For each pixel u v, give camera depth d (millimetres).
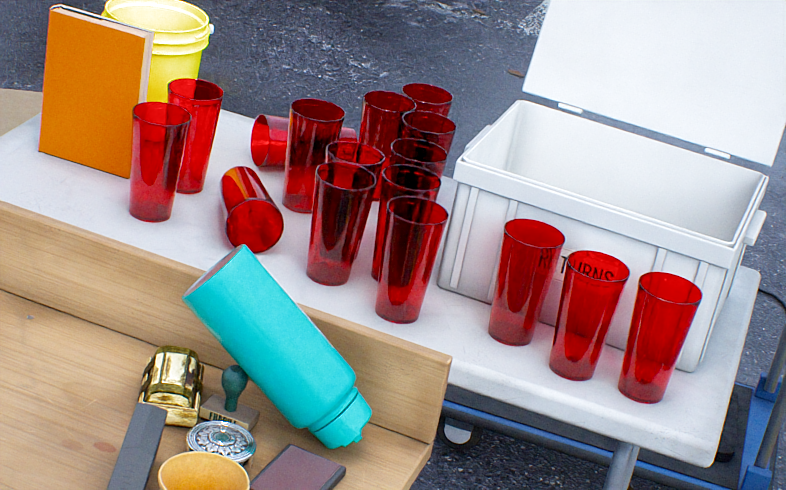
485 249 2280
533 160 2526
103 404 1729
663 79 2442
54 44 2418
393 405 1769
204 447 1644
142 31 2398
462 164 2238
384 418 1780
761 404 3449
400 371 1749
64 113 2460
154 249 2281
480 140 2313
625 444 2235
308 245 2380
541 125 2499
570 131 2485
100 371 1786
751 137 2406
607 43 2465
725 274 2187
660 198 2471
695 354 2222
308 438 1741
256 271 1671
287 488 1627
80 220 2320
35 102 3877
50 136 2484
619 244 2201
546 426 3201
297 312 1688
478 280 2303
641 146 2451
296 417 1688
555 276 2255
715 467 3178
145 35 2390
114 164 2468
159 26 2672
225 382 1707
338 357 1702
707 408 2159
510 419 3202
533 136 2511
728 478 3150
